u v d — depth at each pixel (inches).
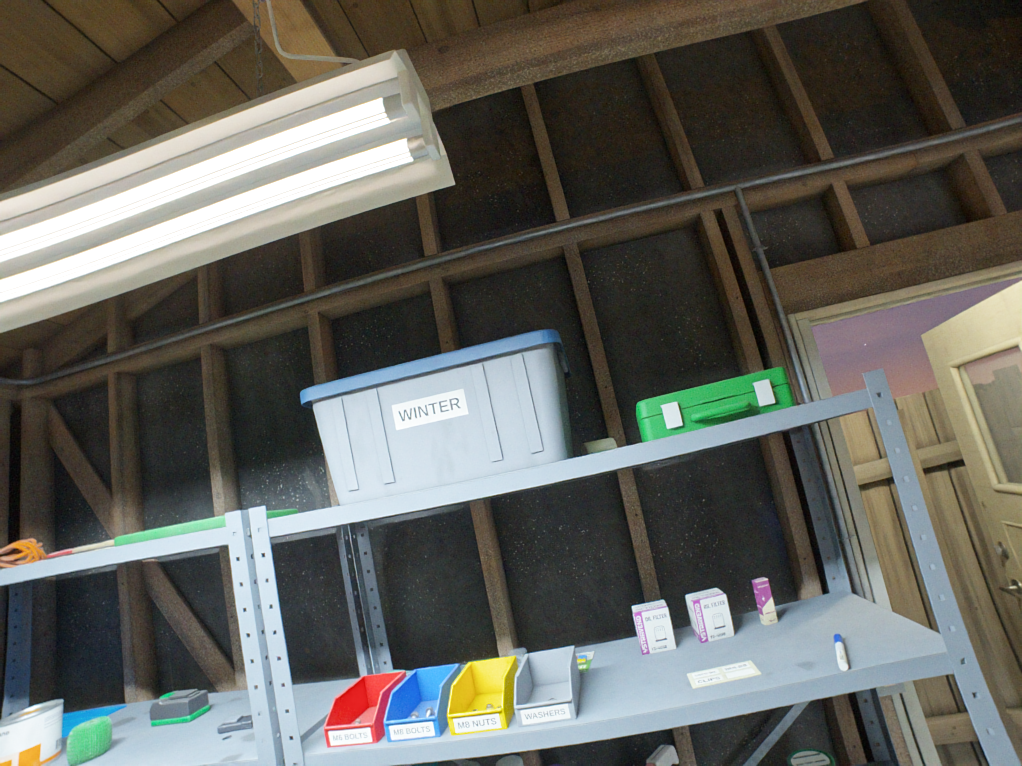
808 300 54.88
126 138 54.92
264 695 37.13
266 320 65.12
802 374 52.82
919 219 57.74
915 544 32.04
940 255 53.26
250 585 38.97
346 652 59.25
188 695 48.44
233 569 39.38
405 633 58.67
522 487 37.20
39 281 26.64
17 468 71.06
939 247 53.43
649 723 32.84
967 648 30.41
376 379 41.88
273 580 38.69
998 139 54.55
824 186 57.32
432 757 34.57
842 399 34.69
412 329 65.39
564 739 33.49
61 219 23.00
